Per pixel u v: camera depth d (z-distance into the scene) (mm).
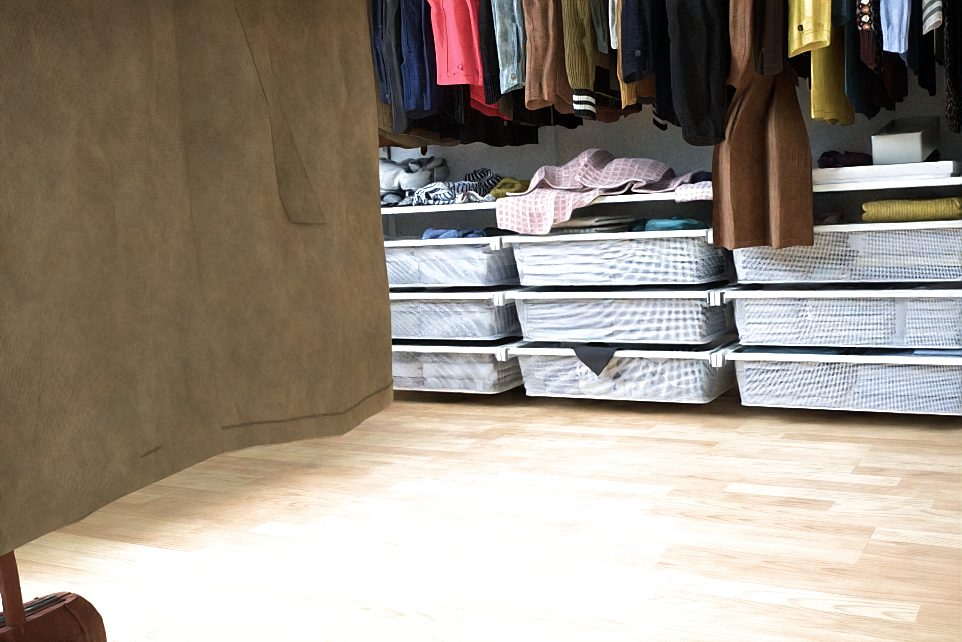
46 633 641
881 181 2364
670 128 2994
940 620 1404
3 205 417
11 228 420
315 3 596
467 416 2919
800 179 2421
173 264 511
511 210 2804
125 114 481
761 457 2303
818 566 1627
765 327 2575
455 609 1533
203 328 527
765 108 2475
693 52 2367
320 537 1907
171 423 504
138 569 1786
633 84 2487
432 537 1872
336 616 1531
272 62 578
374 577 1685
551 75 2560
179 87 522
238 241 548
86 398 459
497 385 2964
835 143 2782
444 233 2978
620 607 1508
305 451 2599
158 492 2284
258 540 1909
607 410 2897
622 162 2765
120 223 477
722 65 2361
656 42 2454
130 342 482
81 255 455
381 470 2370
